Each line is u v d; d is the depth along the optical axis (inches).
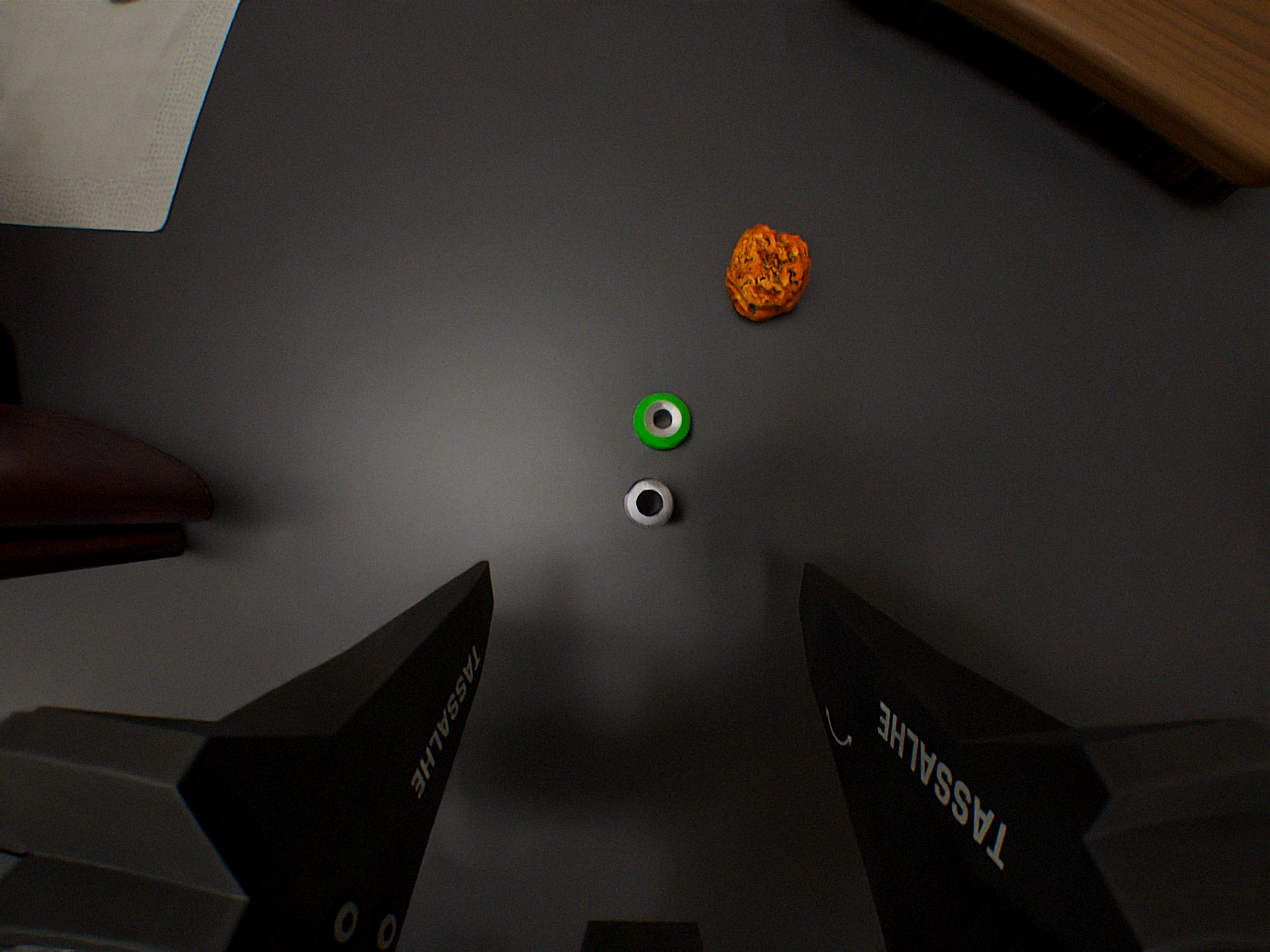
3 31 6.65
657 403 6.15
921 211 6.57
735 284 6.12
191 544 6.61
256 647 6.60
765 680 6.55
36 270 6.66
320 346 6.61
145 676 6.61
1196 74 5.12
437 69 6.63
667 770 6.55
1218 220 6.54
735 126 6.60
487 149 6.61
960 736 2.75
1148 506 6.53
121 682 6.61
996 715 2.88
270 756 2.32
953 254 6.57
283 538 6.60
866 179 6.58
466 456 6.59
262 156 6.64
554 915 6.55
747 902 6.54
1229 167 5.45
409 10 6.64
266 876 2.22
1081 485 6.54
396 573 6.59
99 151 6.63
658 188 6.60
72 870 2.04
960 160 6.57
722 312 6.58
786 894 6.53
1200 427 6.53
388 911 3.23
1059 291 6.55
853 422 6.56
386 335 6.61
